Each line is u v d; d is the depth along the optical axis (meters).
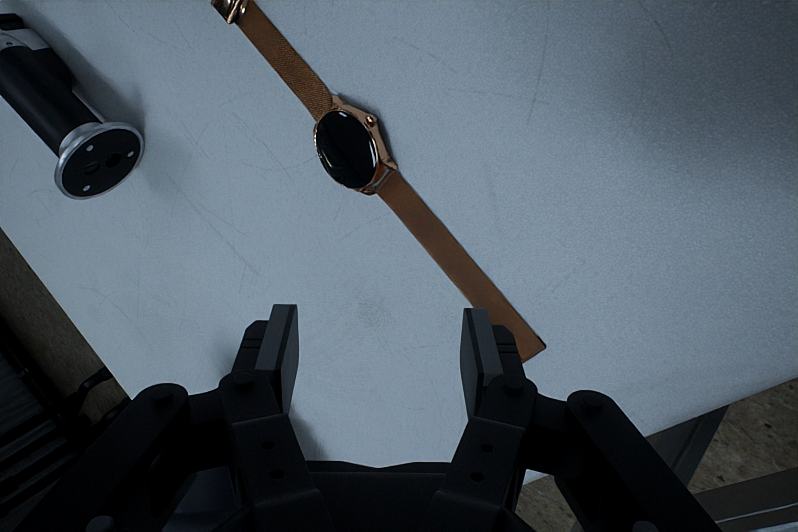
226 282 0.478
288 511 0.127
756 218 0.250
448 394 0.390
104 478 0.143
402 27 0.306
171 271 0.517
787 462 0.981
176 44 0.403
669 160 0.260
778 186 0.241
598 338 0.313
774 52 0.225
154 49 0.417
